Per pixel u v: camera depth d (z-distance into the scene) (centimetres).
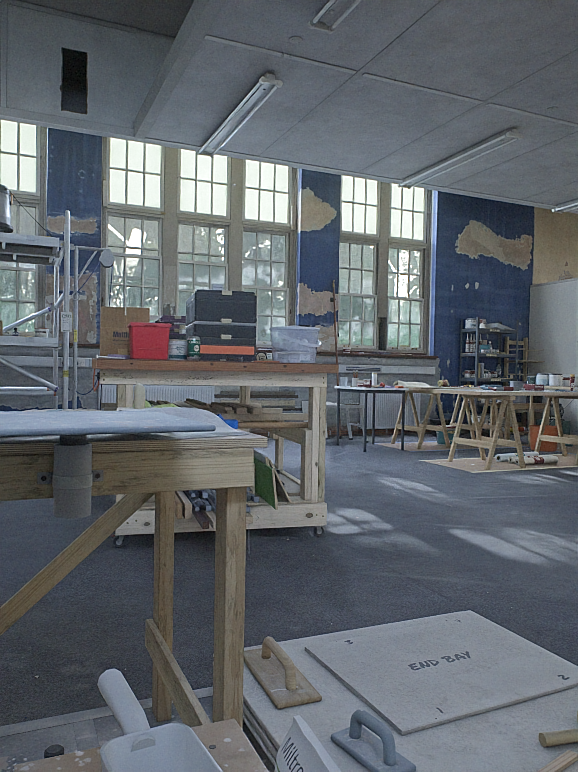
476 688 156.9
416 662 170.5
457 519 397.7
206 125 598.9
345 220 931.9
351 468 605.5
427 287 989.9
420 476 565.2
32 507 408.9
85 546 158.7
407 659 172.2
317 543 335.1
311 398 345.7
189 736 59.3
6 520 372.7
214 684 116.3
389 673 163.9
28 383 748.1
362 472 581.9
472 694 153.9
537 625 229.6
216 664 115.3
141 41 632.8
